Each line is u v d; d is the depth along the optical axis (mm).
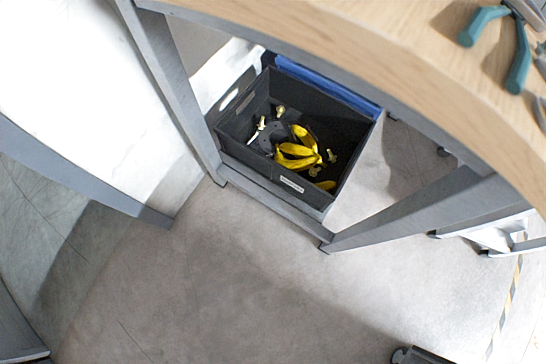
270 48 214
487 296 847
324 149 847
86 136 402
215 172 843
